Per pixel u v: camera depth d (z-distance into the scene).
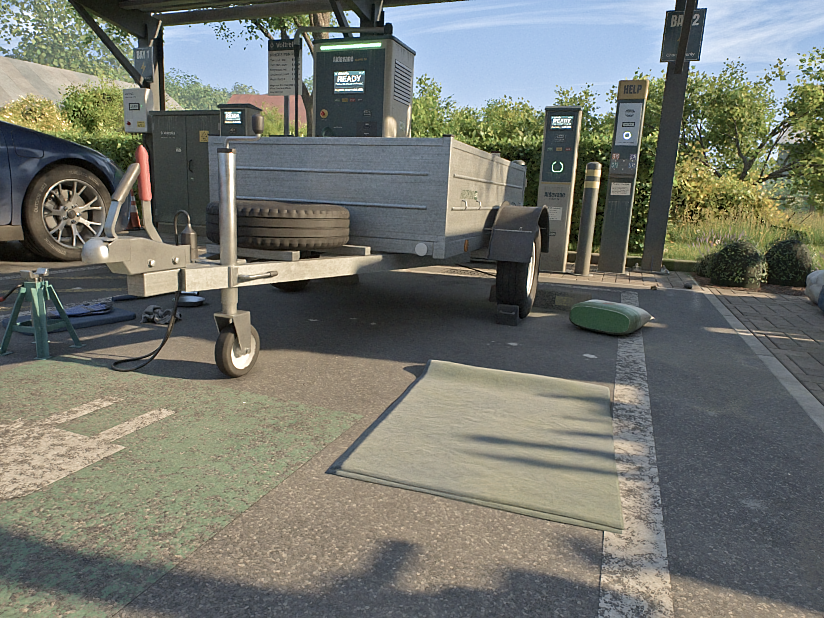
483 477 1.133
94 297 2.736
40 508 0.959
